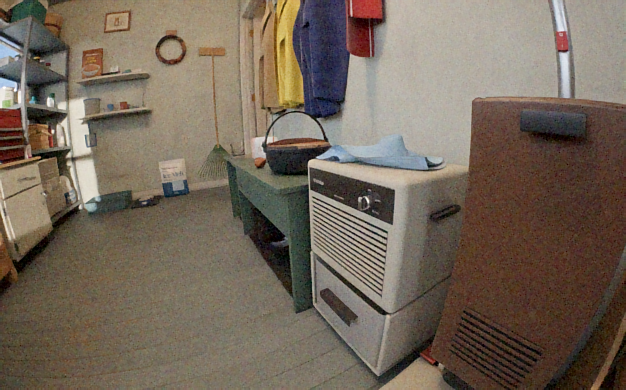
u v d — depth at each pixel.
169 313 0.745
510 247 0.246
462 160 0.597
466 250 0.305
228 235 1.430
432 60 0.610
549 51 0.334
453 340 0.334
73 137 1.780
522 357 0.222
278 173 0.874
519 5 0.352
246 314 0.777
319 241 0.642
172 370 0.515
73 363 0.419
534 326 0.213
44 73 1.229
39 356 0.370
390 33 0.717
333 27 0.929
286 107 1.381
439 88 0.614
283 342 0.659
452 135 0.610
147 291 0.853
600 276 0.143
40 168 1.222
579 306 0.162
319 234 0.635
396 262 0.401
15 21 0.655
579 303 0.163
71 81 1.628
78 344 0.498
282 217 0.734
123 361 0.500
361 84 0.900
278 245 1.152
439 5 0.534
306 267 0.760
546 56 0.344
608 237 0.137
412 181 0.370
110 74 1.737
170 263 1.087
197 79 2.356
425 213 0.405
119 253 1.145
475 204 0.284
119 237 1.351
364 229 0.461
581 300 0.161
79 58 1.610
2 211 0.641
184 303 0.809
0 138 0.676
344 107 1.022
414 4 0.603
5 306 0.474
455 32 0.522
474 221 0.289
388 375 0.526
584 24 0.239
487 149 0.257
